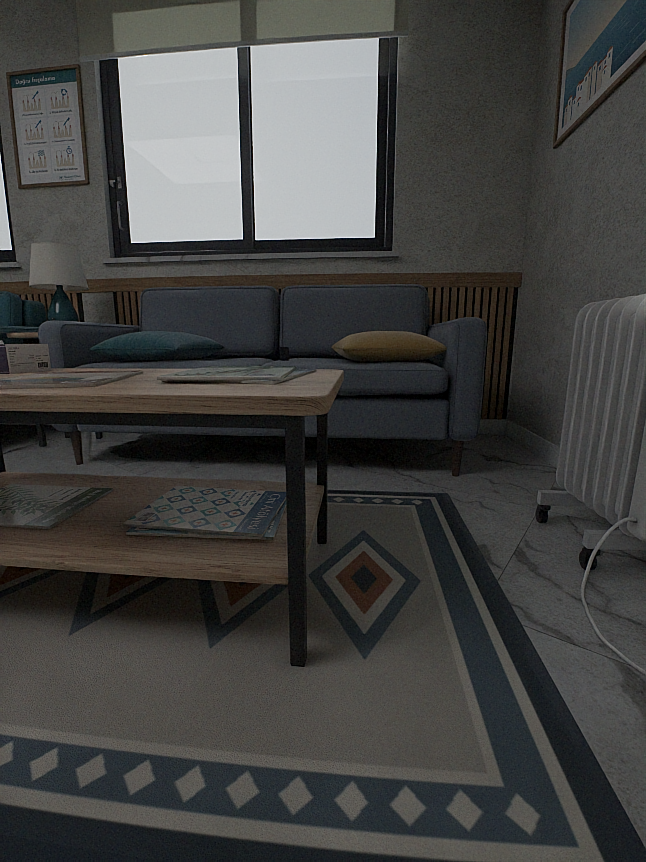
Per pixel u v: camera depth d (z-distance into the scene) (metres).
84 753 0.486
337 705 0.560
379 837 0.402
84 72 2.044
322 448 0.962
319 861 0.382
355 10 1.828
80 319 2.329
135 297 2.270
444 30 1.865
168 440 2.107
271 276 2.174
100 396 0.520
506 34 1.845
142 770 0.468
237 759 0.483
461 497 1.337
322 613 0.755
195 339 1.698
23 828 0.403
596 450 0.956
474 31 1.854
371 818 0.420
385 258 2.114
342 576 0.876
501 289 2.083
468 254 2.072
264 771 0.469
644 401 0.786
